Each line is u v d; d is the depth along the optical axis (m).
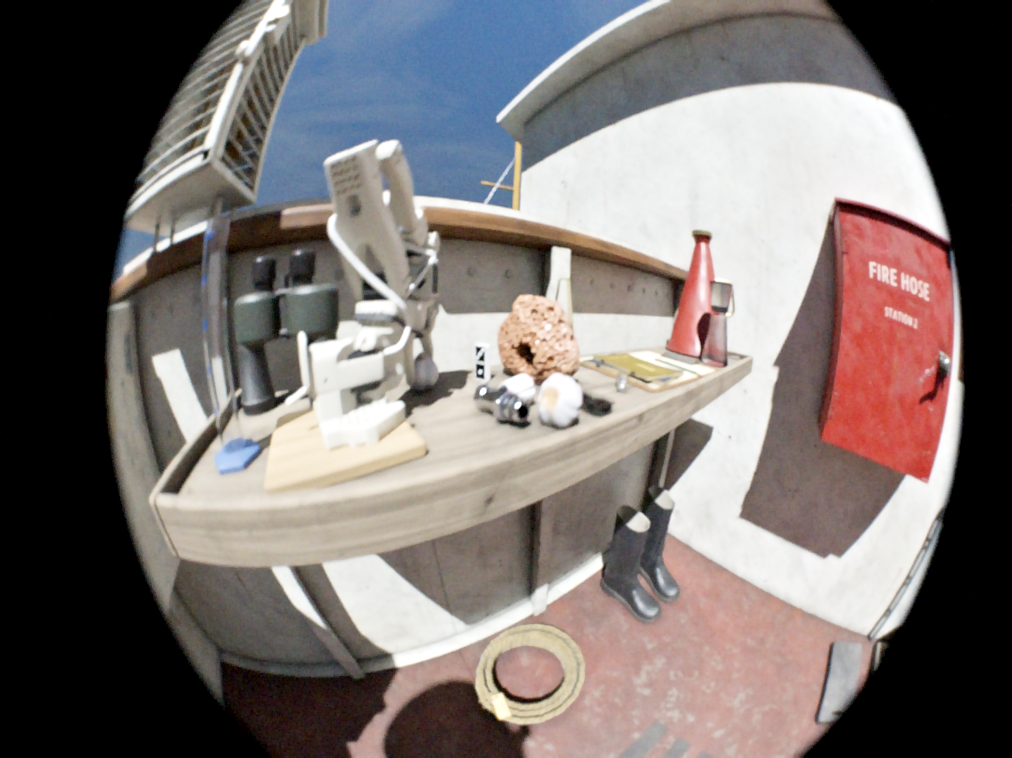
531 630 0.715
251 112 0.171
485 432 0.272
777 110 0.485
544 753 0.317
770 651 0.404
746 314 0.834
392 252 0.220
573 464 0.244
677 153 0.955
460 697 0.477
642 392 0.409
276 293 0.234
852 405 0.366
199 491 0.079
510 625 0.764
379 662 0.505
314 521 0.120
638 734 0.335
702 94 0.748
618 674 0.560
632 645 0.658
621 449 0.287
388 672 0.488
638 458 1.077
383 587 0.524
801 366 0.649
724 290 0.571
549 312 0.396
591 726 0.395
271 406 0.246
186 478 0.076
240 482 0.119
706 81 0.702
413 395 0.354
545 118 1.699
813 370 0.605
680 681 0.473
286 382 0.358
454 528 0.183
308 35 0.175
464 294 0.542
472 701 0.471
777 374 0.739
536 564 0.795
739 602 0.687
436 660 0.586
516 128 2.010
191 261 0.156
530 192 1.965
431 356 0.399
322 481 0.153
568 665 0.574
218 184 0.141
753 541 0.784
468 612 0.705
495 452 0.202
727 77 0.608
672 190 1.025
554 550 0.877
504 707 0.433
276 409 0.252
